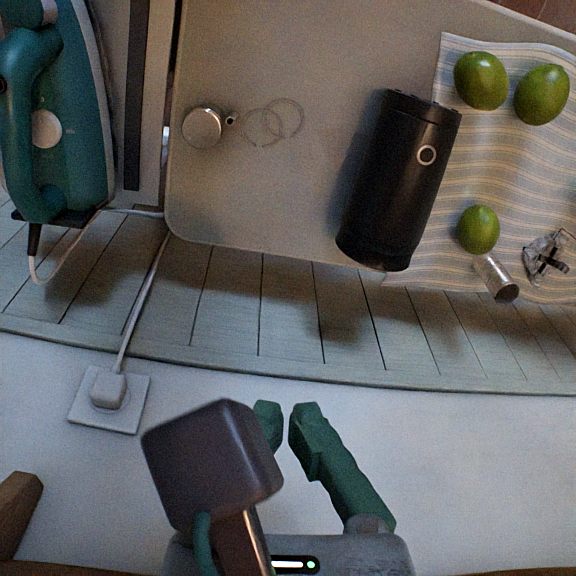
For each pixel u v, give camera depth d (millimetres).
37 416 373
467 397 542
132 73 386
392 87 393
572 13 1000
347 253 437
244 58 372
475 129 420
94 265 598
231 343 528
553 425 522
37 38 277
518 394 560
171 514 68
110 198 452
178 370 478
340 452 186
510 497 409
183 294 588
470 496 405
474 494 408
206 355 494
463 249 529
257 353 532
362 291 698
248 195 474
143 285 584
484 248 457
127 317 523
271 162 449
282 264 712
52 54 296
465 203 483
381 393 519
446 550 347
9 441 340
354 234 422
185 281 614
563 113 401
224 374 490
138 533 308
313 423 207
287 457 413
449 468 435
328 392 502
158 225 732
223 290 616
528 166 448
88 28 334
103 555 284
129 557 288
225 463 71
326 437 199
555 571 325
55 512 300
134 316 499
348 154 444
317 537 119
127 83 393
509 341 671
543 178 457
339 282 705
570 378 617
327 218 497
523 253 534
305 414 207
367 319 635
